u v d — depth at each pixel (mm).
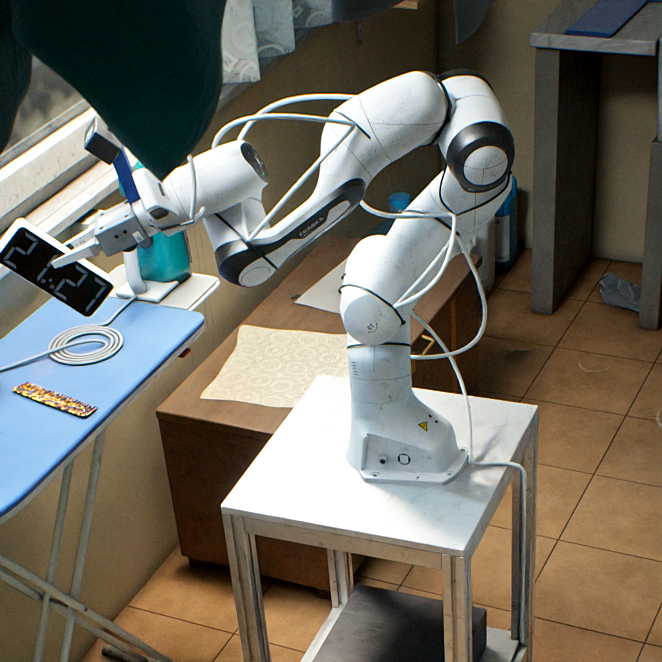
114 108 899
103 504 3276
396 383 2468
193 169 2092
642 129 4371
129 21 868
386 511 2476
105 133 2083
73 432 2442
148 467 3425
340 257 3803
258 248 2166
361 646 2905
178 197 2127
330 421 2716
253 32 3168
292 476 2583
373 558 3536
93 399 2522
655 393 4020
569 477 3737
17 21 846
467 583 2448
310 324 3529
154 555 3544
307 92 3757
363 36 3992
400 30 4212
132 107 897
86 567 3267
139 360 2617
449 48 4488
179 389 3336
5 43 867
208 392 3313
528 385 4108
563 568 3445
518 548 2880
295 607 3412
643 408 3965
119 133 909
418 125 2119
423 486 2525
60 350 2658
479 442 2620
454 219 2233
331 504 2505
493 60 4448
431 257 2302
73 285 2224
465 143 2107
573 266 4516
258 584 2657
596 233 4644
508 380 4138
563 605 3338
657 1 4003
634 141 4404
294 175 3791
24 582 3053
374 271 2313
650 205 4059
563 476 3743
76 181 2980
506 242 4596
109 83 890
